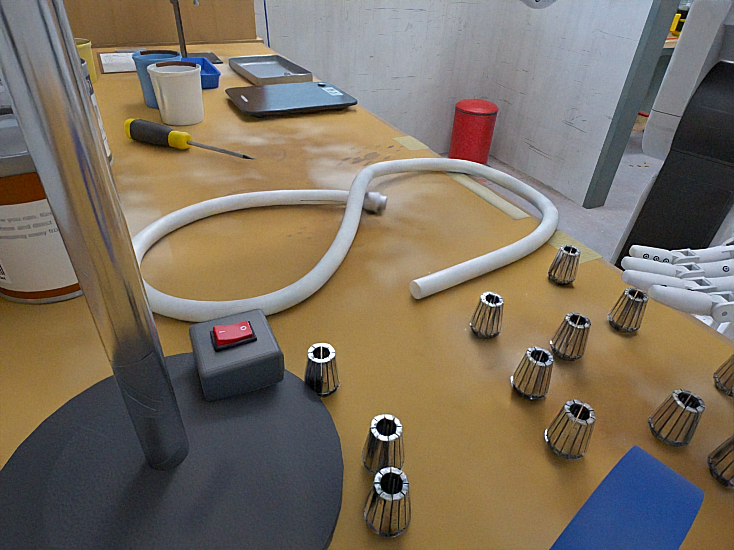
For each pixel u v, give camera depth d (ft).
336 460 0.888
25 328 1.216
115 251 0.561
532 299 1.409
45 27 0.423
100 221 0.532
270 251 1.564
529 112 8.897
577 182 8.263
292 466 0.845
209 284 1.402
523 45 8.674
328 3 7.455
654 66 6.995
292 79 3.337
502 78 9.330
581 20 7.508
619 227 7.702
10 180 1.100
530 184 8.977
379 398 1.077
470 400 1.083
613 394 1.117
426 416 1.041
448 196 1.969
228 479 0.799
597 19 7.261
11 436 0.957
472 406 1.069
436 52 8.741
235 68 3.596
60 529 0.729
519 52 8.795
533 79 8.638
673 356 1.232
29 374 1.091
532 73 8.629
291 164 2.179
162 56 2.824
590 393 1.116
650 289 0.874
